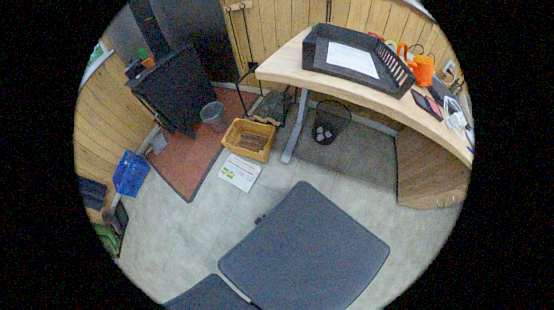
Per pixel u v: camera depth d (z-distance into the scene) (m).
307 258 0.251
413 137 0.628
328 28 0.344
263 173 0.859
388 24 0.337
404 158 0.687
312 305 0.156
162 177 0.862
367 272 0.190
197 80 0.843
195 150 0.984
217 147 0.986
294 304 0.165
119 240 0.439
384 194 0.679
